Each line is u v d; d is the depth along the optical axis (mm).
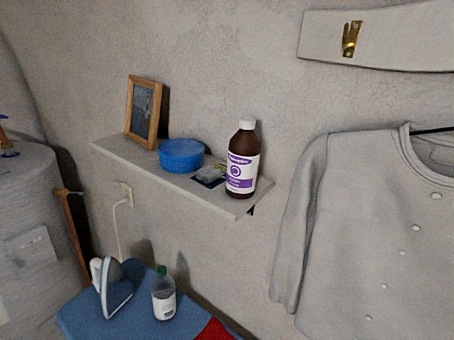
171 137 865
